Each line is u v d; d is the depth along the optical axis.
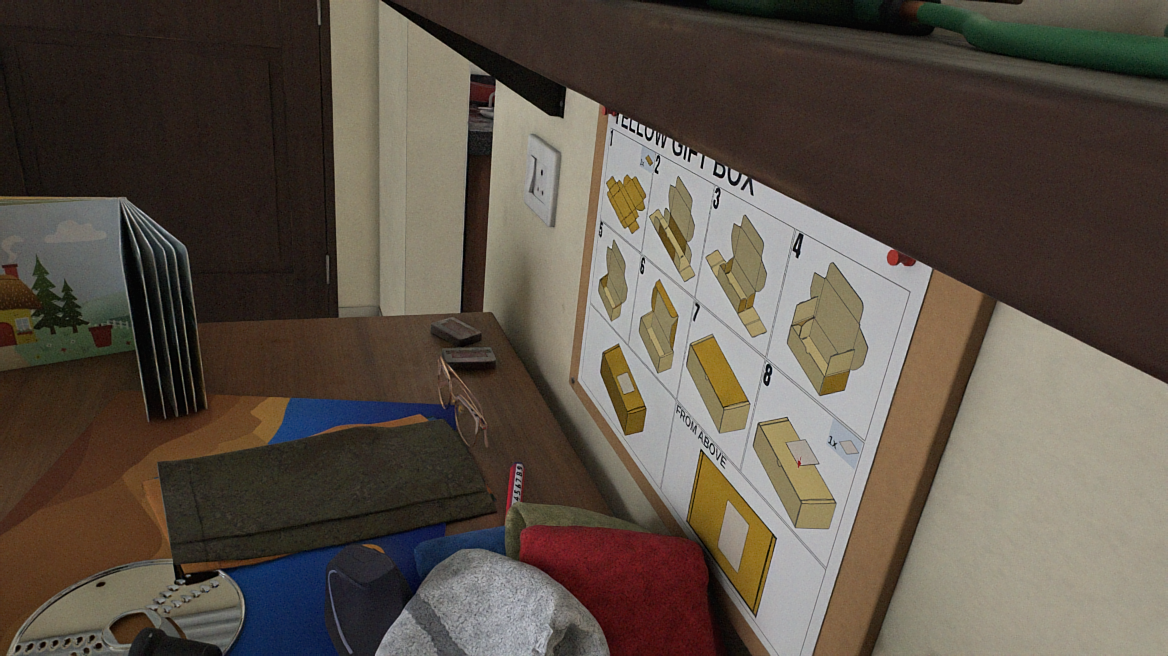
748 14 0.220
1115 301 0.056
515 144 1.049
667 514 0.648
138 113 2.241
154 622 0.548
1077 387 0.314
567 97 0.851
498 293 1.177
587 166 0.806
